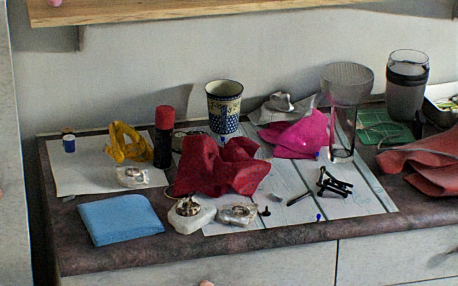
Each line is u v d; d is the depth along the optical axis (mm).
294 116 2632
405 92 2570
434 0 2649
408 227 2266
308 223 2231
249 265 2243
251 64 2605
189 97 2606
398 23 2655
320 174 2391
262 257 2241
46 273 2751
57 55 2465
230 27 2541
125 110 2578
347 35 2634
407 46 2694
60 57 2469
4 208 2074
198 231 2197
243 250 2185
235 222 2211
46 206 2412
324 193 2336
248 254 2228
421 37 2692
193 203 2226
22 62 2452
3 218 2084
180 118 2628
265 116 2601
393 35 2668
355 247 2292
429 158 2426
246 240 2181
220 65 2584
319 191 2317
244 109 2662
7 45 1913
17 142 2011
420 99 2596
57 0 2152
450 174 2376
